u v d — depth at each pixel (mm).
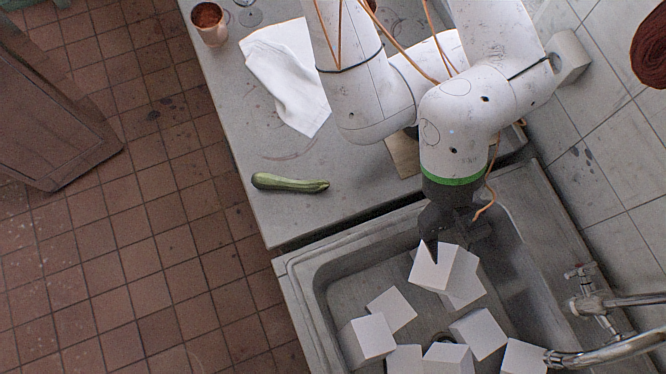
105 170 1927
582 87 782
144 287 1781
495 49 646
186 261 1812
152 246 1830
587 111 792
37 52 1540
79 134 1680
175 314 1751
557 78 780
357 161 1021
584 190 880
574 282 938
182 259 1814
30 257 1816
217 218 1865
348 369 1027
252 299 1768
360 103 765
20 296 1770
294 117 1046
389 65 813
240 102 1065
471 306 1178
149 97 2032
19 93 1376
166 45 2113
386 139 1025
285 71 1084
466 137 619
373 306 1090
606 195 825
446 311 1175
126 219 1863
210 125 1991
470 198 708
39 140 1579
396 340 1153
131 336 1726
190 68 2076
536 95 653
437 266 870
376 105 772
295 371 1690
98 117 1799
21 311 1753
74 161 1782
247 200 1888
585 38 734
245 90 1074
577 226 946
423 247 909
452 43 807
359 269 1195
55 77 1542
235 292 1776
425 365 1040
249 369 1692
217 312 1753
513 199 992
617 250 852
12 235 1842
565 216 942
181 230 1850
